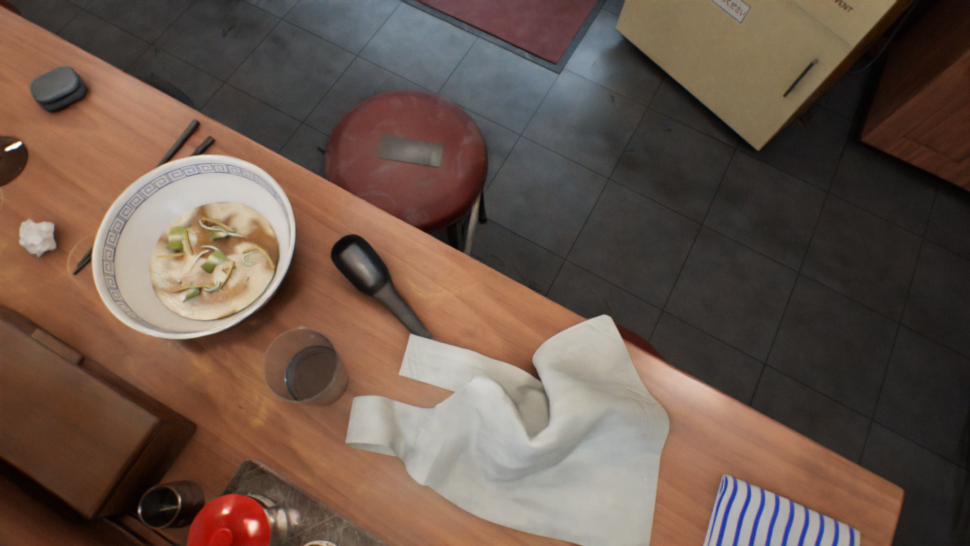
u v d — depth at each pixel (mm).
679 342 1474
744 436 595
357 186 992
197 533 482
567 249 1558
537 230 1576
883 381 1453
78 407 505
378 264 640
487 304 639
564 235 1573
